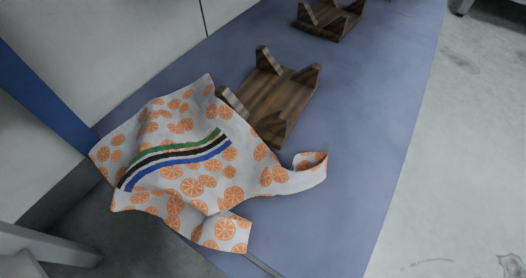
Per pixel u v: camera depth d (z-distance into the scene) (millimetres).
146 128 434
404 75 592
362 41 680
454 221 559
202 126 483
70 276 486
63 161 510
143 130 438
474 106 792
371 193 408
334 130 488
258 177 407
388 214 575
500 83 868
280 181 369
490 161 659
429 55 647
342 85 567
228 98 456
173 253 524
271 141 452
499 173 635
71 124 418
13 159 413
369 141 472
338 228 374
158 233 549
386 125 496
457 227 550
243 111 479
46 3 357
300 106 503
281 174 363
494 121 751
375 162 444
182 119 503
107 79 523
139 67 585
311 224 378
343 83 571
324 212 390
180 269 504
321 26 693
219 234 337
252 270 351
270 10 787
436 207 582
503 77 891
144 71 605
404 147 463
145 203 407
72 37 417
